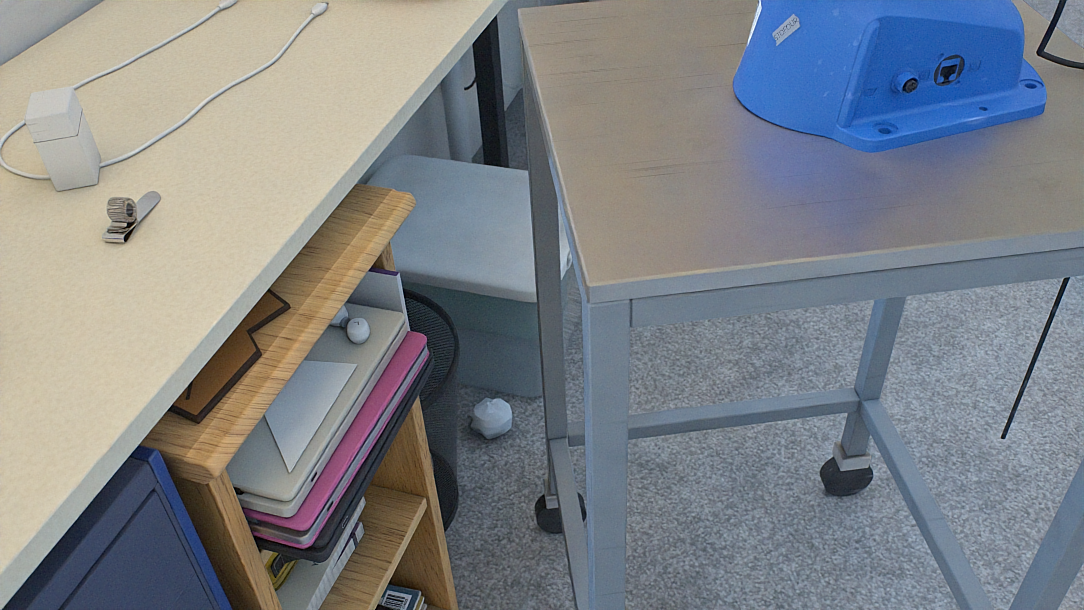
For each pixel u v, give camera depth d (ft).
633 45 2.625
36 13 3.038
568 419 4.944
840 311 5.485
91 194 2.332
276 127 2.542
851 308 5.500
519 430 4.901
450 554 4.348
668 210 2.026
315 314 2.254
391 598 3.741
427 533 3.536
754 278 1.893
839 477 4.392
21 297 2.037
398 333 2.655
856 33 2.062
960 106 2.239
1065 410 4.841
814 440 4.764
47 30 3.091
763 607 4.075
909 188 2.048
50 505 1.606
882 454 3.905
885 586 4.126
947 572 3.444
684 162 2.165
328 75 2.758
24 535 1.561
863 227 1.950
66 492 1.626
